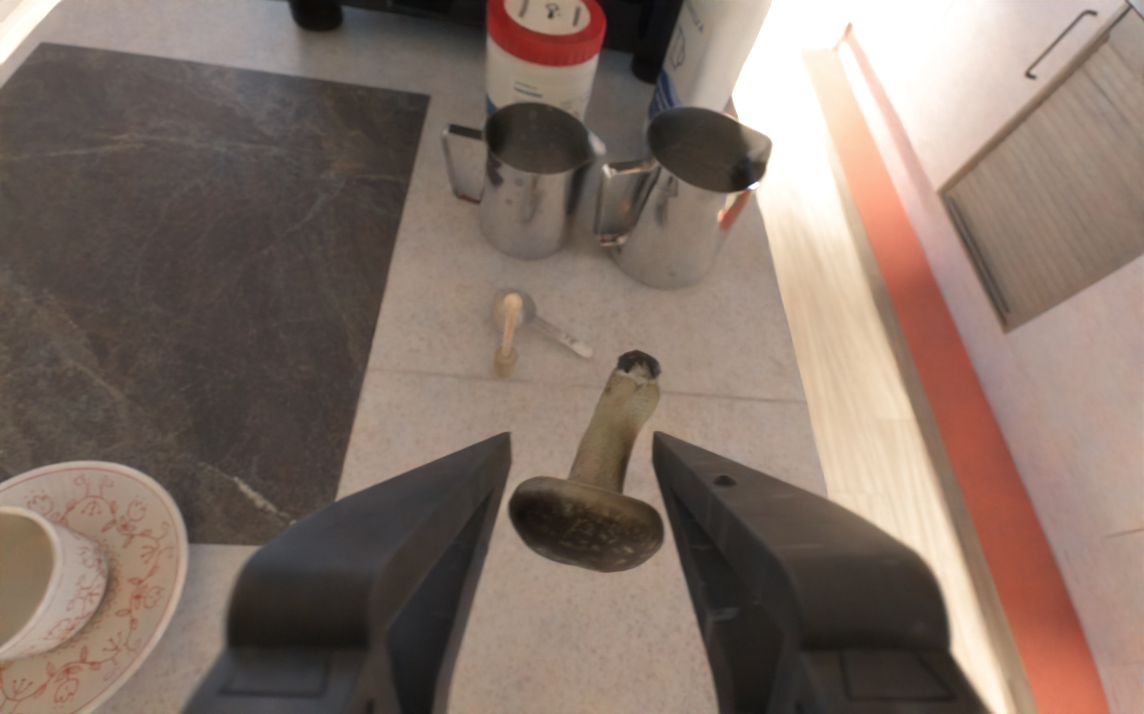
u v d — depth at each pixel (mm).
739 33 460
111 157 485
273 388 401
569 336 458
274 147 524
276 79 574
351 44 628
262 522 354
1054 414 1429
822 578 66
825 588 65
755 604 101
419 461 393
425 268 481
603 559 118
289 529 78
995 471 1530
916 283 1877
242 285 441
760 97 2315
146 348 401
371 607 66
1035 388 1487
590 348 463
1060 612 1345
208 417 382
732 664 92
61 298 409
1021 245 1578
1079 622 1340
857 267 1868
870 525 78
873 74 2346
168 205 469
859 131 2309
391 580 71
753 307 522
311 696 61
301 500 365
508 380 440
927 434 1556
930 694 59
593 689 338
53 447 356
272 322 428
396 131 563
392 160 541
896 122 2176
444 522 92
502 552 370
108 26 576
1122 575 1233
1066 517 1401
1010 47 1652
